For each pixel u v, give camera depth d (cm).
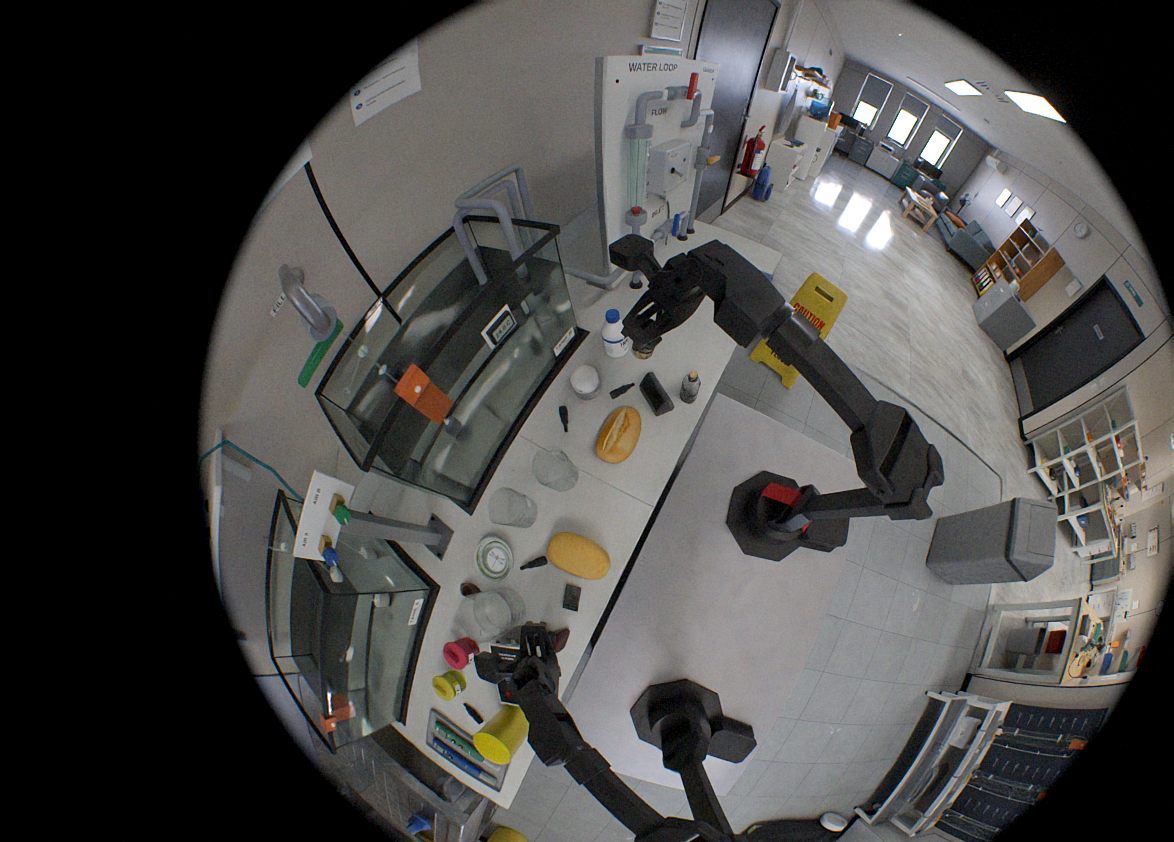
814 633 60.8
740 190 228.4
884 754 96.3
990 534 102.8
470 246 43.4
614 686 51.6
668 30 29.5
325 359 25.9
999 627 131.5
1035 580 150.1
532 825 55.4
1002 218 226.3
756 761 96.0
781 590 63.6
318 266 15.0
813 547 67.0
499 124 30.7
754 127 152.9
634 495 60.7
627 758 44.6
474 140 29.2
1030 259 179.8
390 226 26.6
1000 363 238.3
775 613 61.7
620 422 59.0
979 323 249.3
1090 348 99.6
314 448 27.8
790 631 60.5
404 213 27.8
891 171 414.6
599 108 28.9
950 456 171.5
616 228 58.2
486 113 25.3
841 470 75.6
